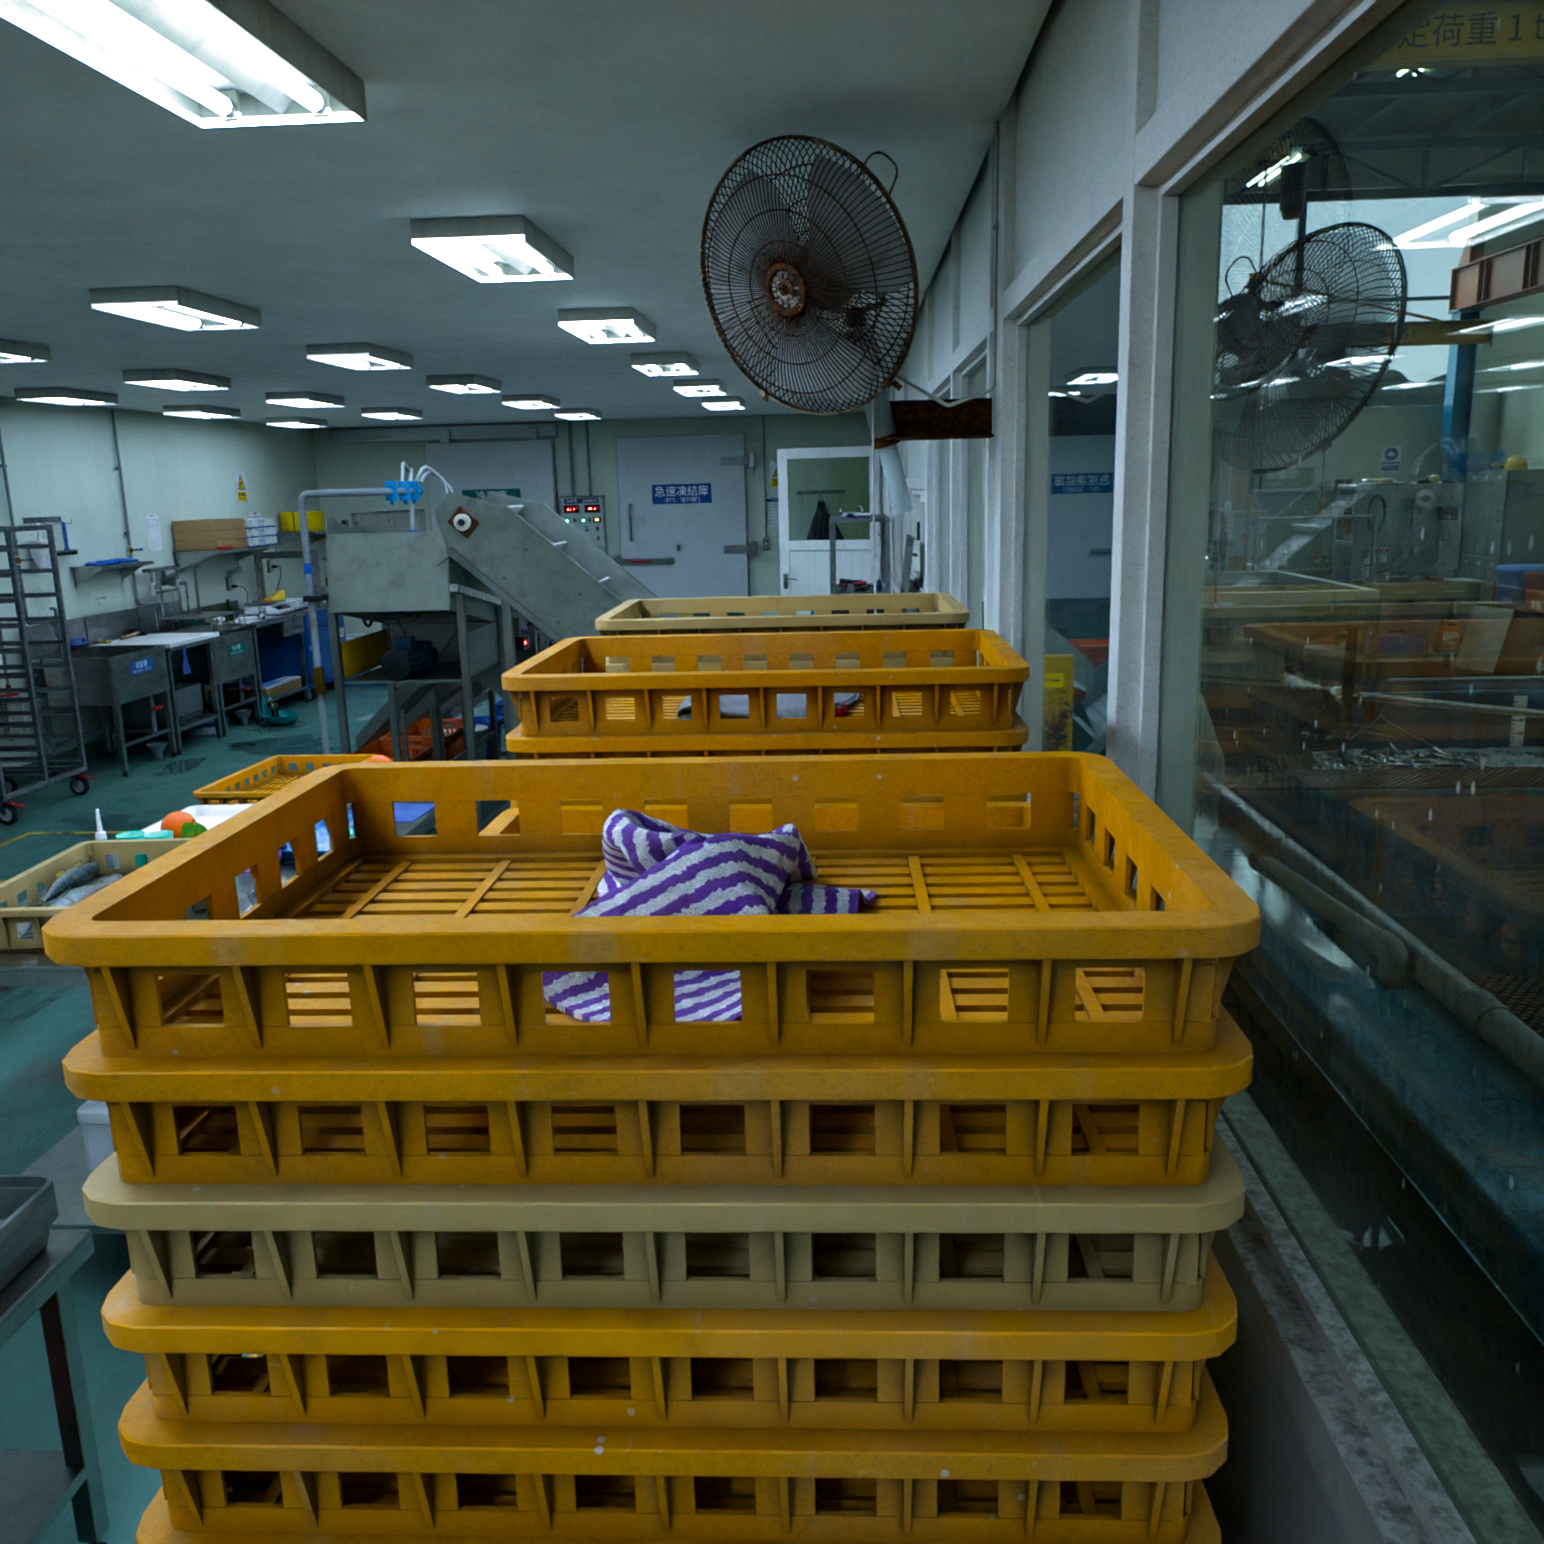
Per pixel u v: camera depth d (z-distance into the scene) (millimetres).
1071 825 976
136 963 625
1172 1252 641
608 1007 696
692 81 2307
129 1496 2460
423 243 3405
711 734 1469
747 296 2721
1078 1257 711
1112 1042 630
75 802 8184
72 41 1899
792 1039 637
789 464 13428
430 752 7566
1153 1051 630
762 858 793
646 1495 700
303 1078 634
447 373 7786
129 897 687
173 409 9778
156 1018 651
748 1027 637
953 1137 698
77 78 2202
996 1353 649
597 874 948
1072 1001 626
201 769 9085
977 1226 635
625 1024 640
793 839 831
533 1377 675
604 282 4520
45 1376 2805
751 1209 638
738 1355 657
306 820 918
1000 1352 649
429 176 2946
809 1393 681
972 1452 665
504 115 2485
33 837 7350
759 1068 624
